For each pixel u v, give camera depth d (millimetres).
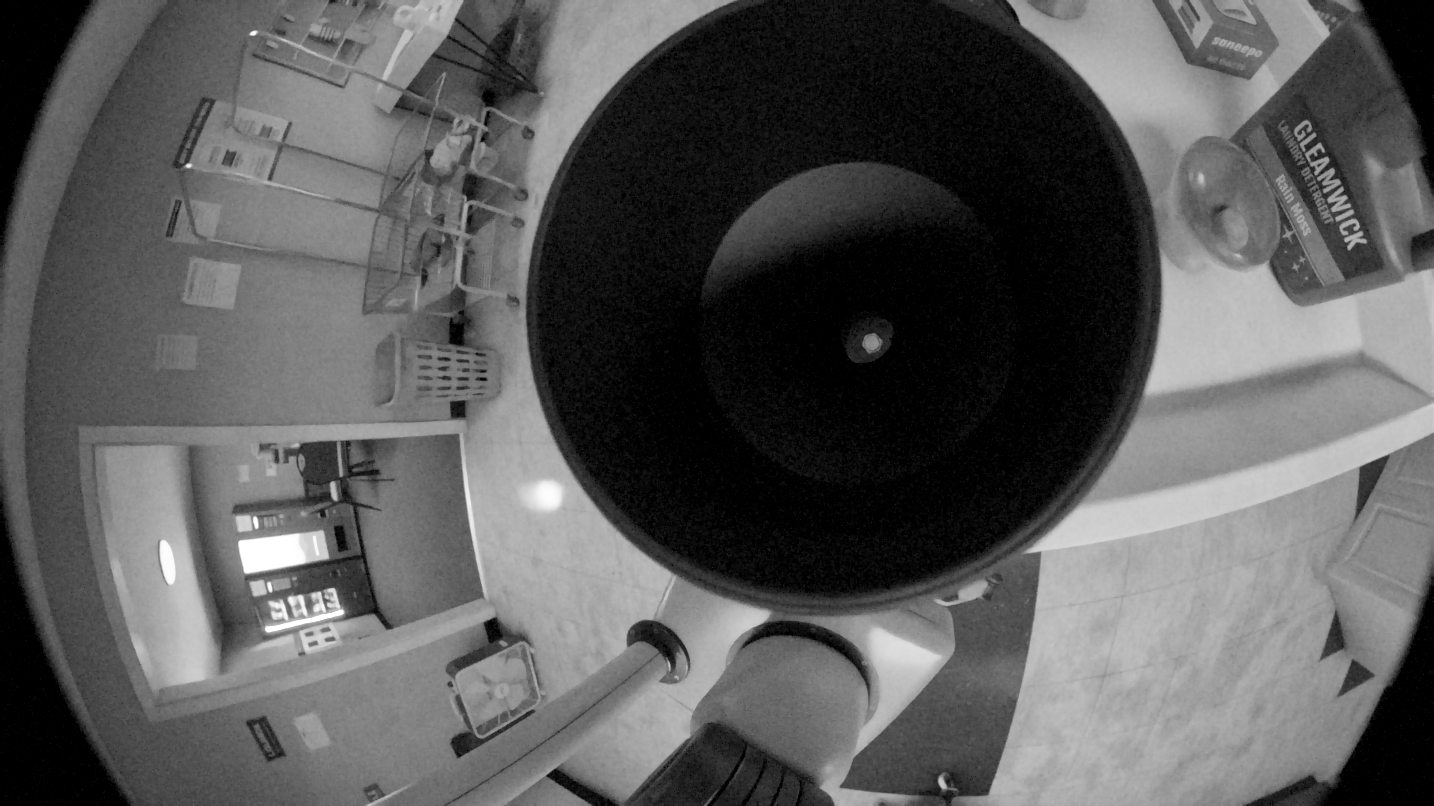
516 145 2012
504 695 1556
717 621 364
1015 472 51
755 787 161
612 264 96
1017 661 819
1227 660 405
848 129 96
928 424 110
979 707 847
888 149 100
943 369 115
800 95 84
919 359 127
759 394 137
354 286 1495
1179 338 197
